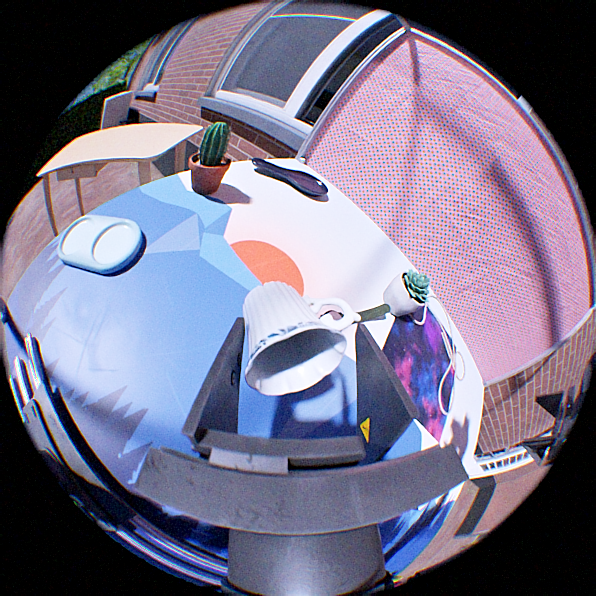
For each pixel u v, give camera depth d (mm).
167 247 237
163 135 437
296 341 148
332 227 441
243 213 334
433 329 454
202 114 694
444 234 452
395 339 356
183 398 169
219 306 238
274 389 122
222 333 225
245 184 382
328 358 129
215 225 293
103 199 876
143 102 771
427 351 395
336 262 382
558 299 181
